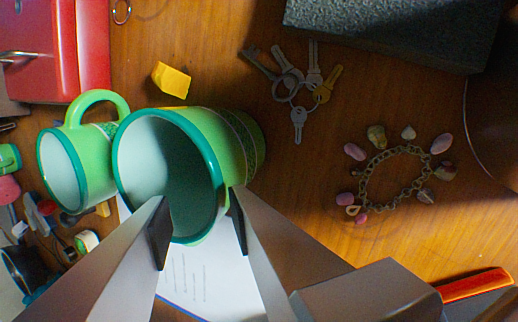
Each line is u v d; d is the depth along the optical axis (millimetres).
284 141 206
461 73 134
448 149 158
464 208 162
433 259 182
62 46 195
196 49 213
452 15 114
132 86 254
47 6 181
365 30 135
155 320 395
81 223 398
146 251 62
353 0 133
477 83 125
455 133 153
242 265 259
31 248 563
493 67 110
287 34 180
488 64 115
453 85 146
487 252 162
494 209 153
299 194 213
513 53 95
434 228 175
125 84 258
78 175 159
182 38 215
